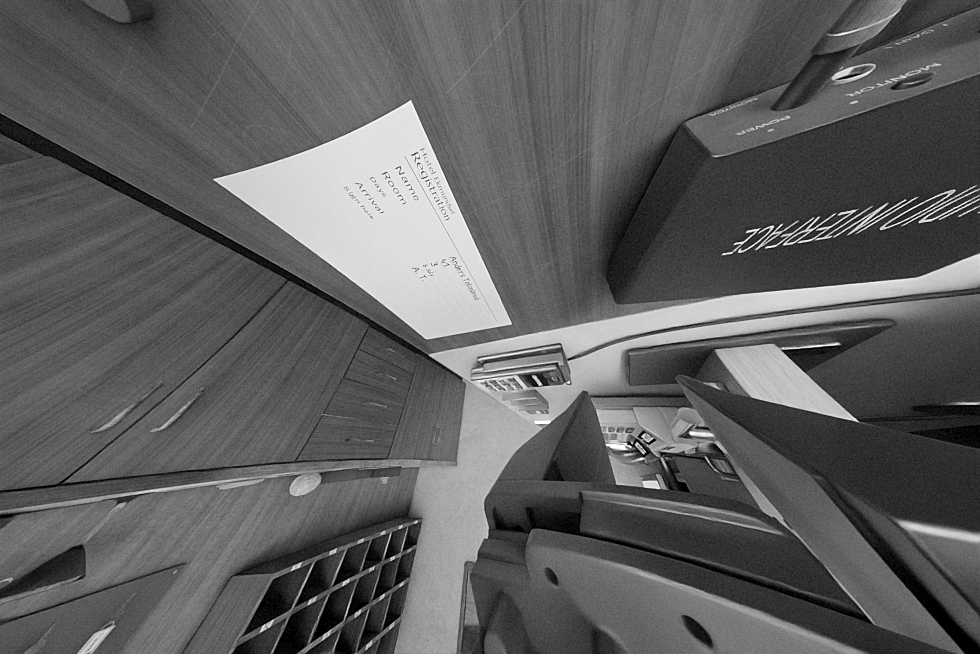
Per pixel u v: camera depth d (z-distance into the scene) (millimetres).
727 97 133
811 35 124
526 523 62
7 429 731
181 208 193
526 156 143
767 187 124
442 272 221
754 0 116
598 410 540
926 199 137
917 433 568
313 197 172
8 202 797
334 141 145
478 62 120
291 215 185
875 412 502
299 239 202
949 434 536
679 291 179
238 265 1049
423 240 192
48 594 997
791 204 132
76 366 787
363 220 181
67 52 142
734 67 127
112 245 868
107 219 877
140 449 826
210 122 150
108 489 787
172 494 1137
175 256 941
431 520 1947
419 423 1727
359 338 1402
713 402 78
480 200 163
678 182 130
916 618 52
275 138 150
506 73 121
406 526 1743
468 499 1896
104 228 869
